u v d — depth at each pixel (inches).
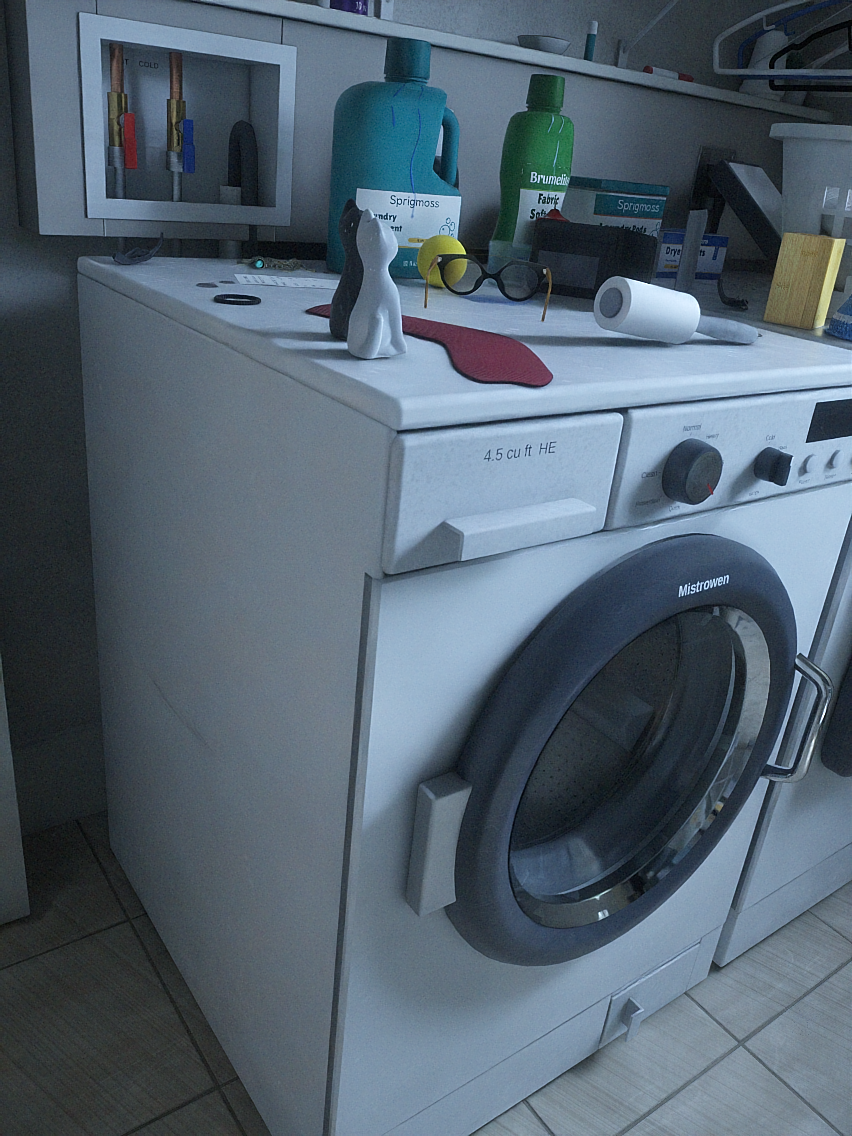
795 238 45.72
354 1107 37.87
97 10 43.03
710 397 33.27
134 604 47.27
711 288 60.49
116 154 47.36
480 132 57.89
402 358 30.19
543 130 49.67
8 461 52.63
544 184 51.10
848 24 65.35
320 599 30.49
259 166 52.55
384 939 34.47
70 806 63.54
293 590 32.01
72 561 57.28
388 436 25.67
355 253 30.94
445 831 32.07
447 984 38.35
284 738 34.78
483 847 32.77
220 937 45.21
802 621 44.50
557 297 48.32
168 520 41.04
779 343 41.39
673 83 64.92
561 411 28.99
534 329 38.13
